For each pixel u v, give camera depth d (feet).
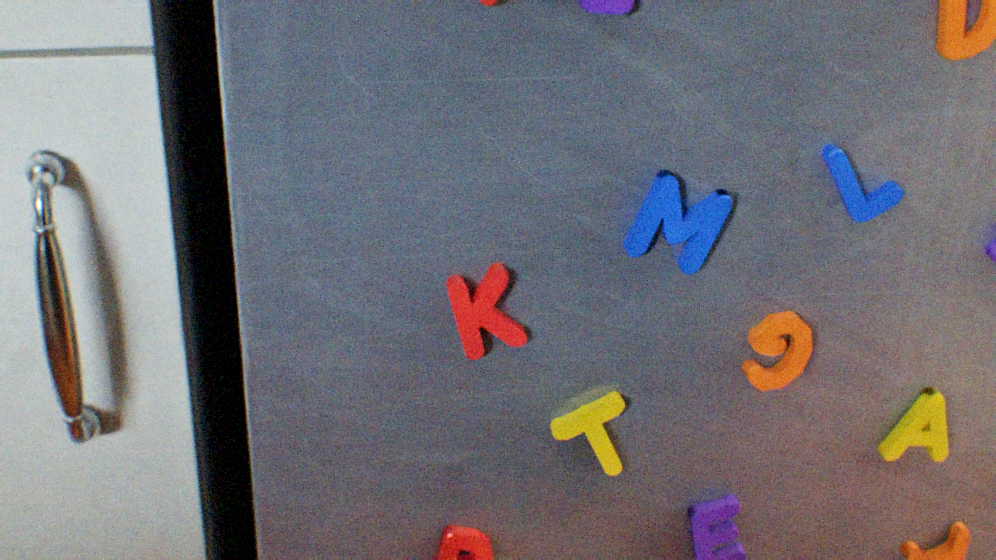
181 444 2.203
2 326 2.033
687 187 1.907
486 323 1.910
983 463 2.300
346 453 1.995
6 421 2.111
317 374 1.919
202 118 2.982
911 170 1.979
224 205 3.950
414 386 1.965
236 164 1.742
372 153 1.775
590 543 2.188
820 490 2.245
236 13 1.646
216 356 2.943
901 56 1.883
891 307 2.093
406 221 1.834
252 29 1.660
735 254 1.980
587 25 1.756
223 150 3.980
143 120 1.929
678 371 2.060
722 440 2.146
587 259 1.927
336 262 1.840
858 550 2.333
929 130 1.952
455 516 2.098
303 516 2.033
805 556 2.311
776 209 1.959
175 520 2.272
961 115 1.952
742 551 2.241
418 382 1.964
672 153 1.876
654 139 1.859
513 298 1.931
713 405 2.107
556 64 1.773
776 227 1.974
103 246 2.007
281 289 1.841
